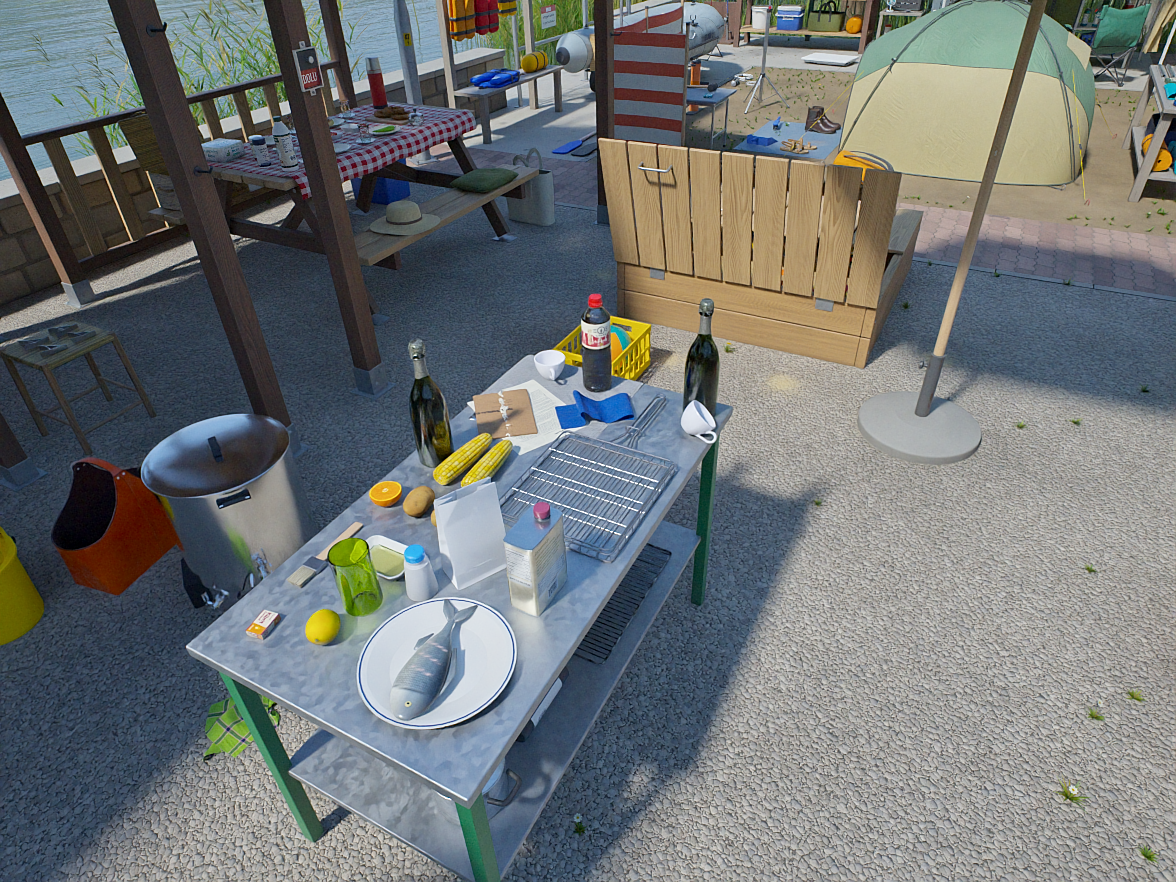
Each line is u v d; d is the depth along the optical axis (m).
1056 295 4.087
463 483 1.683
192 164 2.382
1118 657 2.183
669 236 3.544
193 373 3.649
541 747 1.674
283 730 2.061
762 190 3.143
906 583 2.435
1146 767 1.912
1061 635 2.252
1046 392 3.318
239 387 3.532
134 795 1.922
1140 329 3.757
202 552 2.207
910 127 5.685
